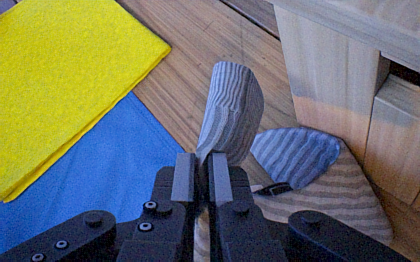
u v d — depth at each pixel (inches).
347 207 7.76
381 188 9.10
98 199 10.87
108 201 10.75
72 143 12.16
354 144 8.26
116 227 4.07
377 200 8.25
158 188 5.12
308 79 7.48
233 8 14.16
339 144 8.20
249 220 4.04
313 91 7.72
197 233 5.62
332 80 6.86
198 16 14.20
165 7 14.96
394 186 8.45
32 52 15.14
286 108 11.10
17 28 16.33
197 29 13.83
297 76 7.72
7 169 12.06
